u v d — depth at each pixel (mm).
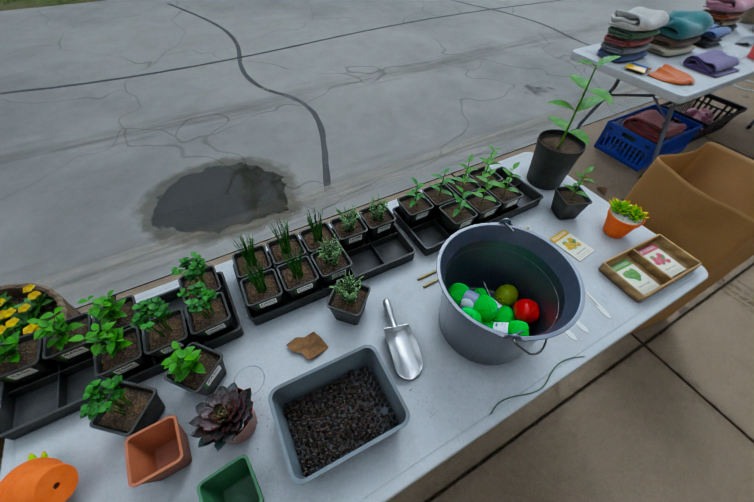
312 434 711
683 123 2679
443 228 1088
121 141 2790
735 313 1773
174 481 669
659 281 991
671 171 1267
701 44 2248
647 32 1990
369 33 4552
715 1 2353
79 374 801
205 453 700
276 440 717
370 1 5565
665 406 1468
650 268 1007
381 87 3484
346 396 761
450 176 2518
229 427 627
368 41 4353
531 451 1352
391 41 4360
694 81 1868
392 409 748
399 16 5050
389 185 2443
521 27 4764
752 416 1444
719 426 1417
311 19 4924
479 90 3457
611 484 1283
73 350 764
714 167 1413
